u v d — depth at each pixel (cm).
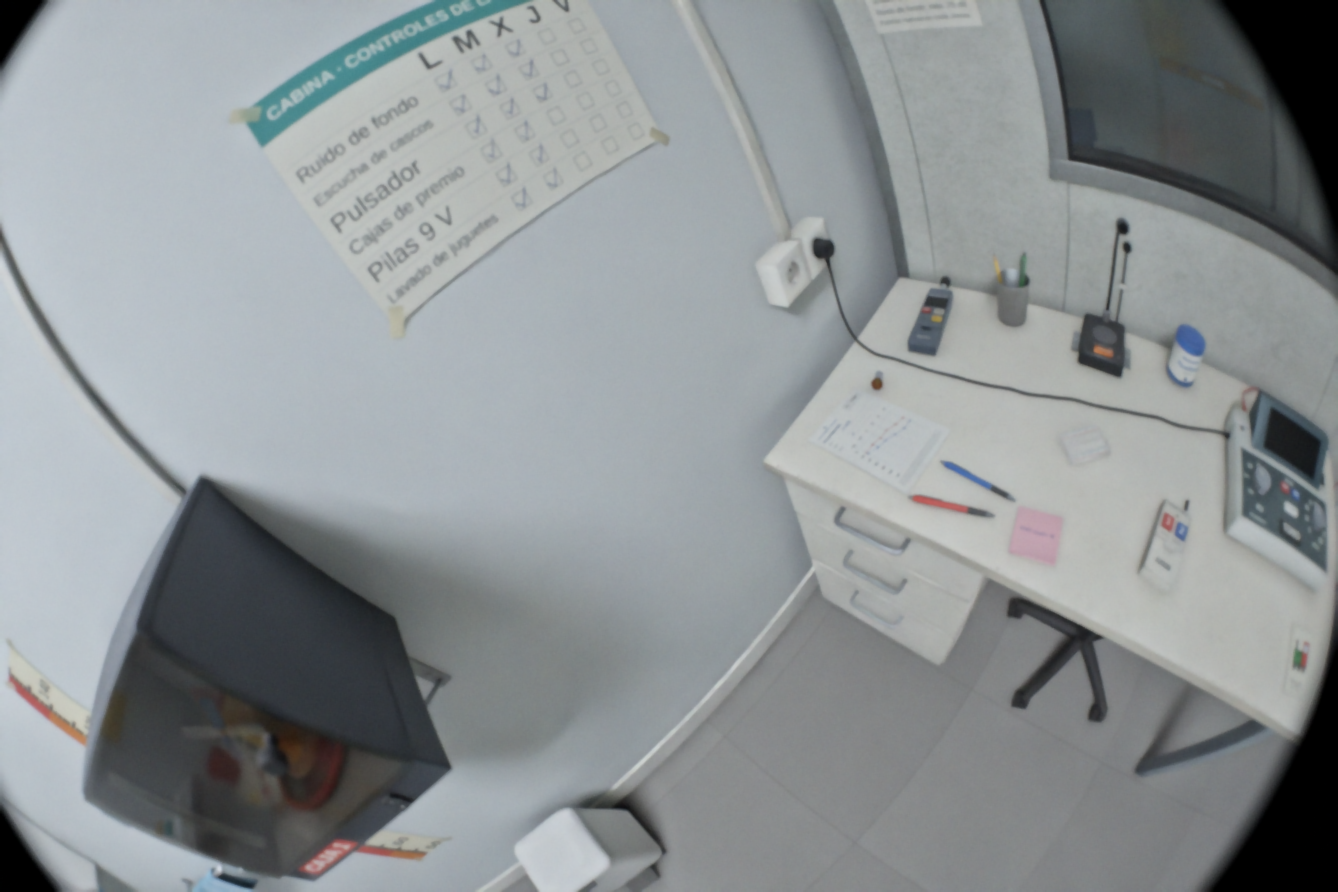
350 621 40.9
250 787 19.6
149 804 12.3
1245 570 16.4
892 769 82.1
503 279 47.8
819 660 113.2
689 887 80.6
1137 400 43.2
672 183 56.2
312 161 30.9
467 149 39.8
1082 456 45.3
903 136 66.1
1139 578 31.0
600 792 100.5
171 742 15.0
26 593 14.3
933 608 71.5
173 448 30.0
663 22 45.6
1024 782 59.1
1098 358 49.5
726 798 96.7
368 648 39.6
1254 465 18.3
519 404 54.1
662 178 55.0
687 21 46.3
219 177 25.4
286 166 29.4
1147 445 38.7
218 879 30.3
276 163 28.6
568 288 52.9
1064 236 52.5
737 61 54.5
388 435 45.4
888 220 84.6
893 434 67.8
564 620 70.2
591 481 64.5
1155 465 36.3
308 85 27.0
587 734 85.9
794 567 115.5
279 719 21.0
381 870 62.5
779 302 73.2
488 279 46.8
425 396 46.7
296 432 38.8
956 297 79.5
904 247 86.6
